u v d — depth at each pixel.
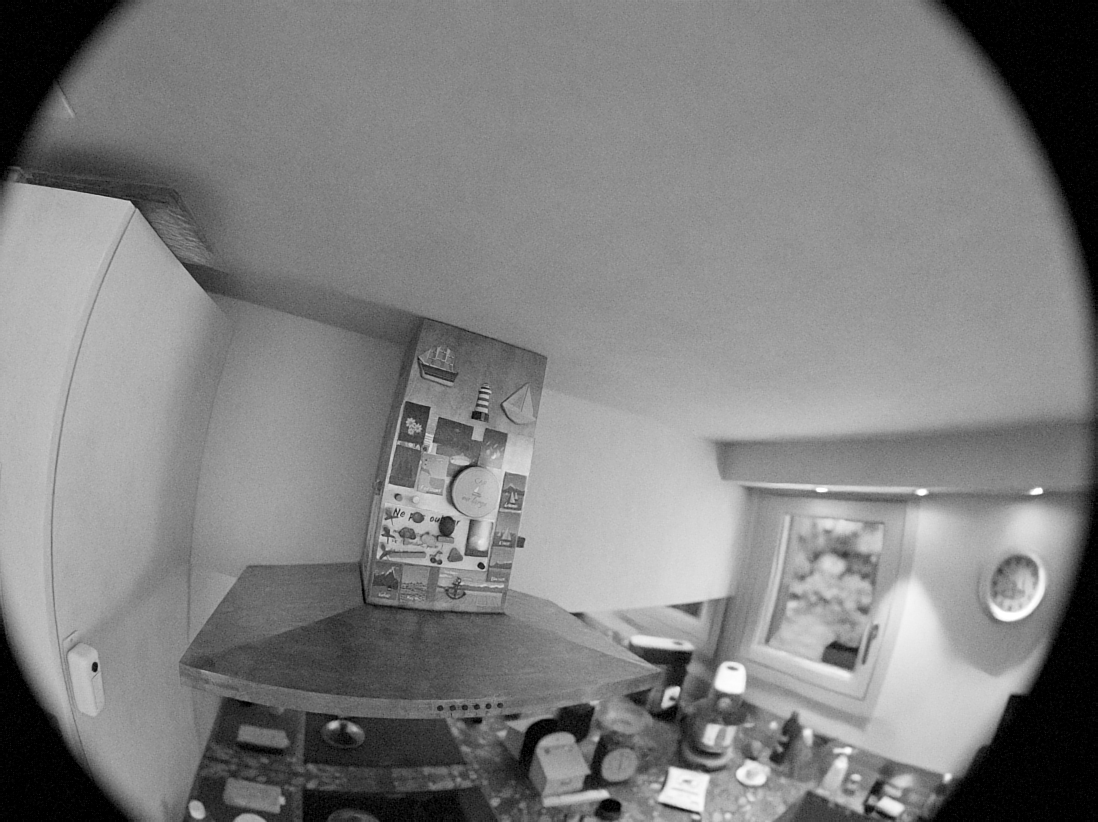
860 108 0.156
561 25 0.175
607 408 1.291
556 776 0.892
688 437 1.467
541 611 0.929
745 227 0.331
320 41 0.185
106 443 0.332
